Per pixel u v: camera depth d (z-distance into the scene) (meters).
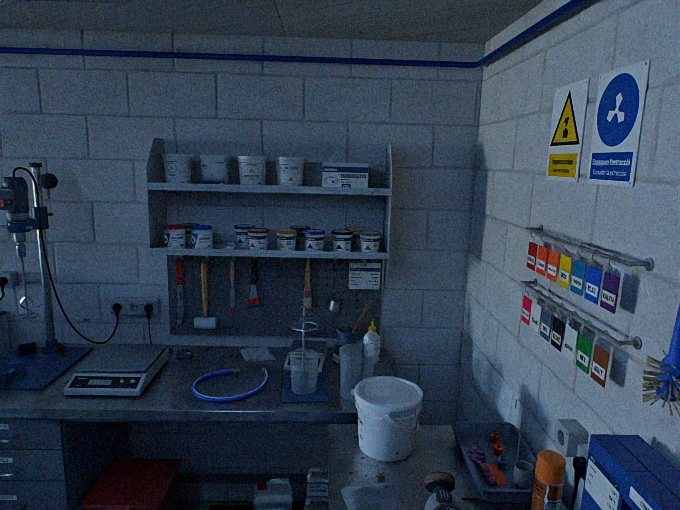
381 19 1.858
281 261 2.321
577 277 1.252
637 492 0.860
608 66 1.213
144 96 2.197
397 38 2.138
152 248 2.087
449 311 2.428
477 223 2.247
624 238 1.134
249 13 1.825
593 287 1.176
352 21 1.895
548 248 1.523
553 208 1.495
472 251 2.315
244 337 2.427
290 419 1.799
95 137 2.225
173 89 2.194
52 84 2.177
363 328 2.410
